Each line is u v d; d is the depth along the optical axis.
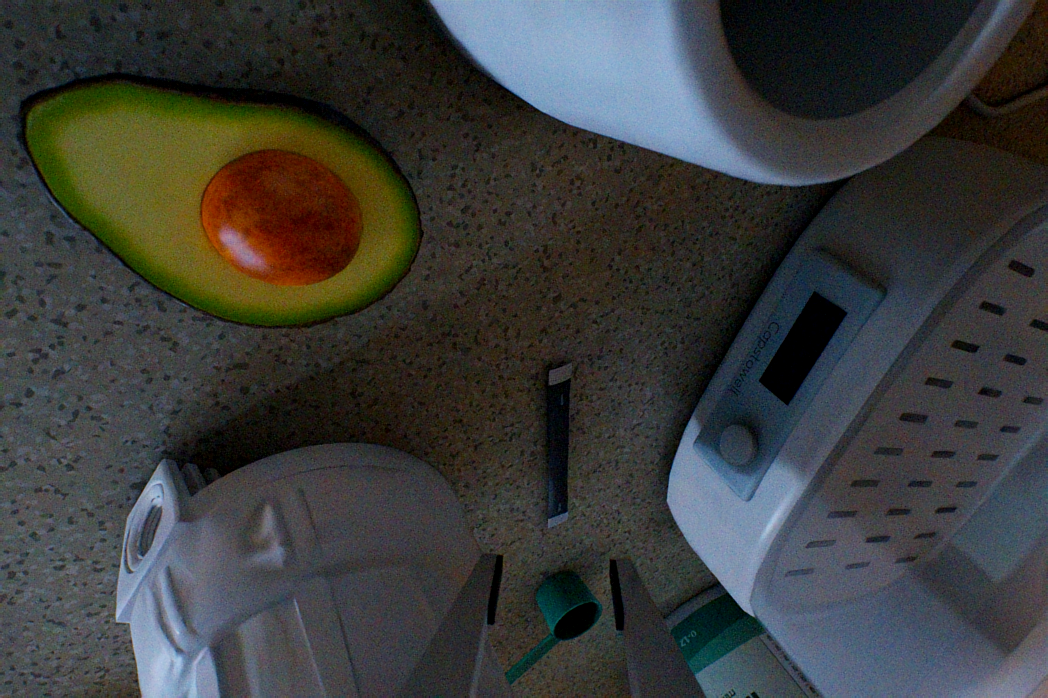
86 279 0.219
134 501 0.268
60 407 0.236
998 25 0.157
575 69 0.152
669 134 0.147
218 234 0.187
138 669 0.228
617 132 0.172
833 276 0.319
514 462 0.353
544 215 0.283
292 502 0.229
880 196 0.320
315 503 0.230
